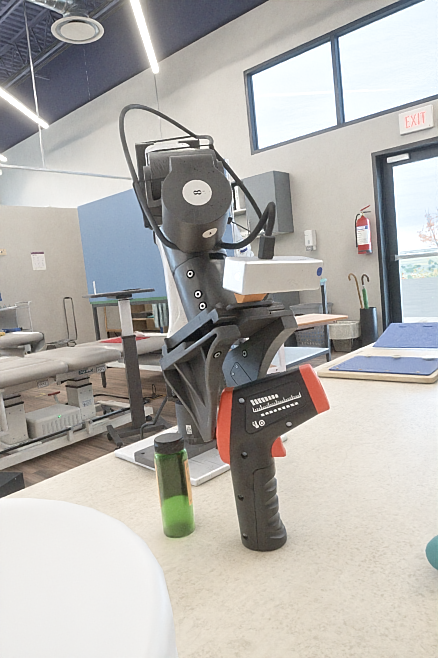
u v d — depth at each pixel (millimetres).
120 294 2848
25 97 9405
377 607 343
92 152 8224
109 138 7863
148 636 67
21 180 9991
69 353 3113
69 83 8368
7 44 8332
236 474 426
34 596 80
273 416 412
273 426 413
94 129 8092
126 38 7237
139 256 4025
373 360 1121
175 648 77
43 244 7363
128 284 4183
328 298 5640
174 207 369
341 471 579
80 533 99
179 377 449
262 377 449
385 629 321
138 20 4706
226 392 426
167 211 370
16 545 97
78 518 104
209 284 422
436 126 4572
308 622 336
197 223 367
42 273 7352
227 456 427
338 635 320
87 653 66
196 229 374
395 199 5108
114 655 64
